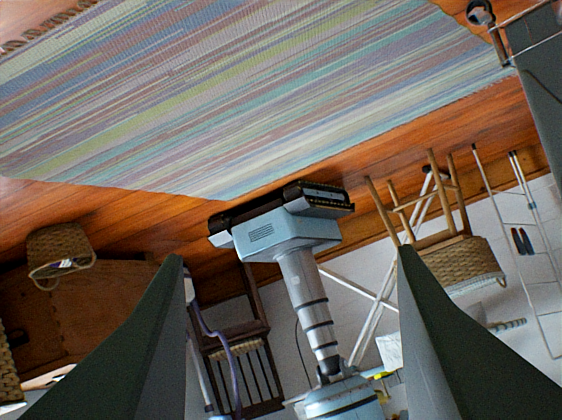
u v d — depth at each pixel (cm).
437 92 409.3
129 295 494.2
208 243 547.4
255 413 610.6
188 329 573.7
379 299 551.6
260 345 598.8
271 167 439.0
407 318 21.0
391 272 549.8
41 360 442.6
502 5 338.6
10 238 420.7
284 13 288.1
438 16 329.1
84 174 369.3
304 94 360.6
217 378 634.7
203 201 460.2
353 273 605.2
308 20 298.3
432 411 18.9
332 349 488.1
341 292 607.6
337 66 343.6
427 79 388.5
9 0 234.5
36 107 297.1
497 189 571.3
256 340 581.0
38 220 408.6
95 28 260.4
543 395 16.8
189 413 594.4
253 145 400.0
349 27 313.5
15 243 430.1
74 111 309.1
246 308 632.2
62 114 308.4
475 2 324.3
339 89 367.3
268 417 622.6
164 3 259.0
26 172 348.2
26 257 457.5
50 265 424.3
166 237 504.1
